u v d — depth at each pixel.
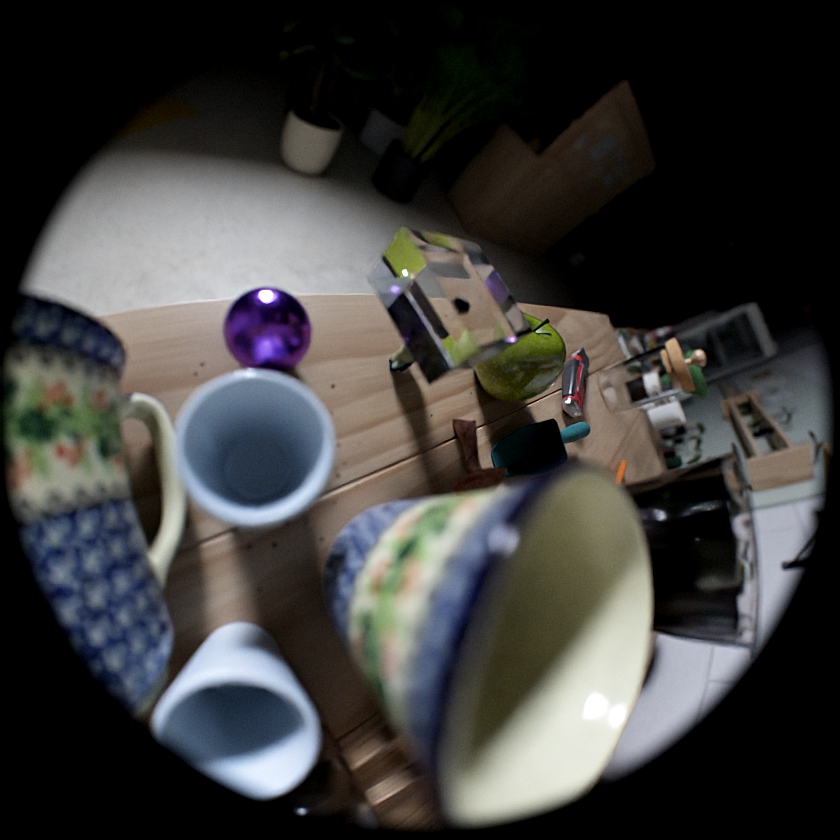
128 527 0.056
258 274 1.079
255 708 0.070
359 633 0.058
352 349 0.167
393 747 0.101
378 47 0.761
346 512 0.135
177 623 0.079
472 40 0.811
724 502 0.068
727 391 1.157
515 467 0.215
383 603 0.054
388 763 0.095
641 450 0.455
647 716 0.213
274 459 0.119
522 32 0.697
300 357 0.122
